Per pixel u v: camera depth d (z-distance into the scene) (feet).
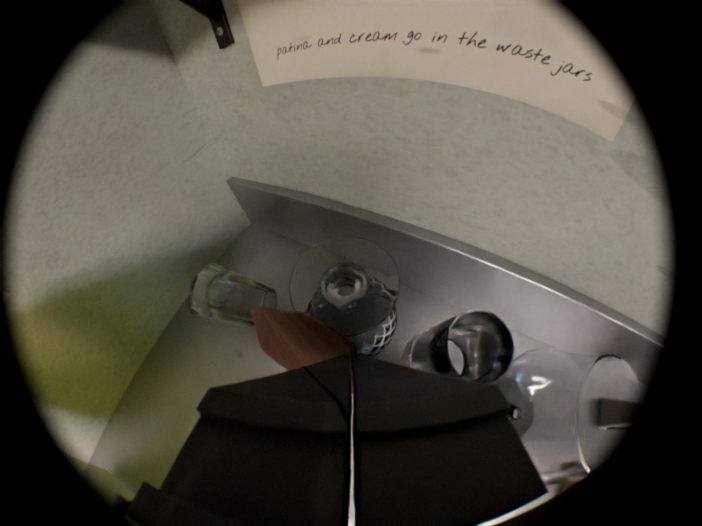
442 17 0.195
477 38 0.196
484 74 0.238
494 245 0.514
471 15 0.170
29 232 0.257
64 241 0.388
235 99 0.564
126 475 0.410
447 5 0.174
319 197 0.765
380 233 0.683
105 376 0.589
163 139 0.623
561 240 0.362
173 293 0.913
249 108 0.576
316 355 0.469
